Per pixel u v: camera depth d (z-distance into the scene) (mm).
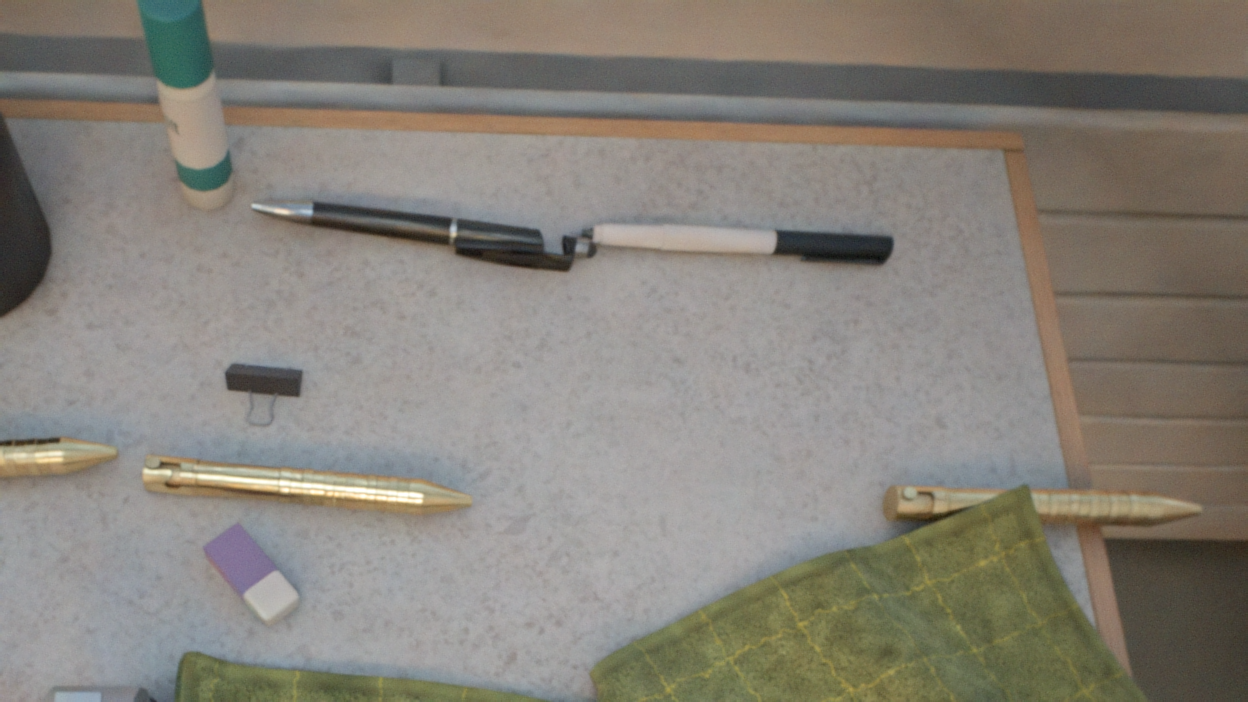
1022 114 599
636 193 526
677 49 675
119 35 663
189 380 484
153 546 460
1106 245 693
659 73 692
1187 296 749
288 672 441
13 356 484
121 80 576
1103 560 479
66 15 650
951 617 463
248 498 461
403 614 456
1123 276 722
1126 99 713
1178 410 877
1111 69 691
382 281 504
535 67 687
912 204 532
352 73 690
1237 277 723
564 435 485
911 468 488
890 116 596
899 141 542
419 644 453
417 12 650
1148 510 471
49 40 666
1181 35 668
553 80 696
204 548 449
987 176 539
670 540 472
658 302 508
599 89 703
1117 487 1000
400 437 481
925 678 438
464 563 464
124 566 457
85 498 465
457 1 643
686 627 456
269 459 474
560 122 536
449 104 586
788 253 513
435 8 647
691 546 472
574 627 458
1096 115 601
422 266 508
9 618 448
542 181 525
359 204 516
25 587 452
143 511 464
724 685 448
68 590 452
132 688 398
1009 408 500
